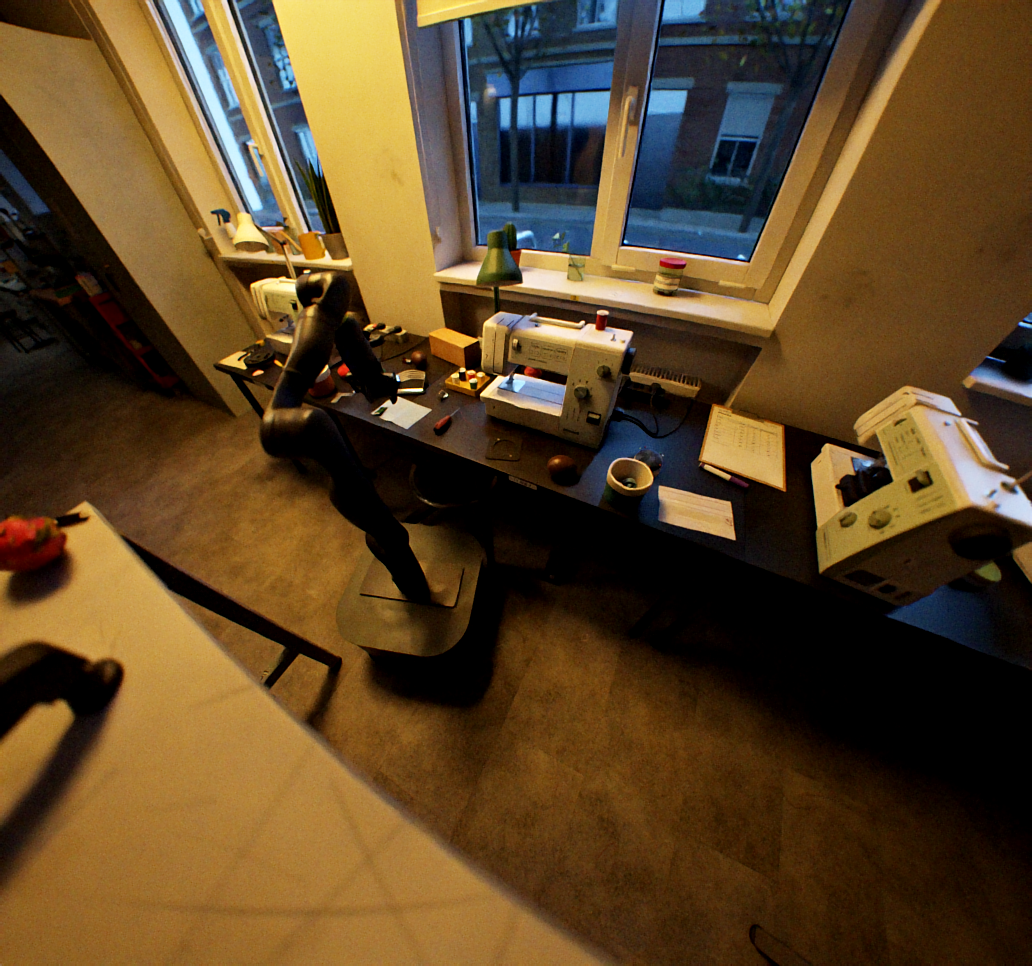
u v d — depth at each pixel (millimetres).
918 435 521
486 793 922
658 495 770
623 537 1532
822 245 675
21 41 979
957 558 441
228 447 2064
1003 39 389
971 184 491
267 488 1801
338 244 1385
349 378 810
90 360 3219
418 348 1344
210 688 291
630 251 1018
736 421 957
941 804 809
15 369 3243
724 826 841
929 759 888
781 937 675
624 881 778
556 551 1411
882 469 592
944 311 629
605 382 748
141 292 1615
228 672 301
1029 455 693
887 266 637
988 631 515
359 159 1040
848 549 554
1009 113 423
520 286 1077
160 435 2186
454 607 1030
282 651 930
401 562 919
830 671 1099
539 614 1295
